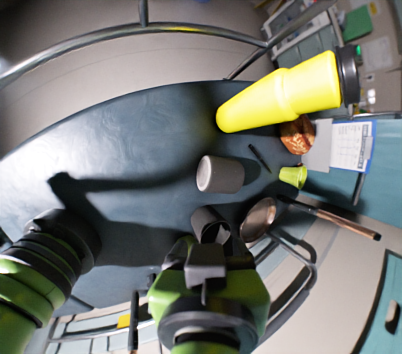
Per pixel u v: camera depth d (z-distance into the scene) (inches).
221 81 9.26
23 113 14.59
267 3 29.54
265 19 37.80
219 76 36.86
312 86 2.63
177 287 2.43
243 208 13.64
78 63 18.90
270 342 5.76
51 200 5.63
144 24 3.54
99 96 24.45
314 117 39.63
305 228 17.89
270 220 15.82
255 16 35.24
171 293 2.22
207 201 11.22
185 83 8.18
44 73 14.84
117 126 6.96
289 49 33.40
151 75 28.68
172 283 2.58
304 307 7.60
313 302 7.53
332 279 8.48
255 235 15.55
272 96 4.08
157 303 2.02
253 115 5.70
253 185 13.46
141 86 28.49
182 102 8.36
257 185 13.79
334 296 6.59
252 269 2.89
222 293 2.15
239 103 6.13
